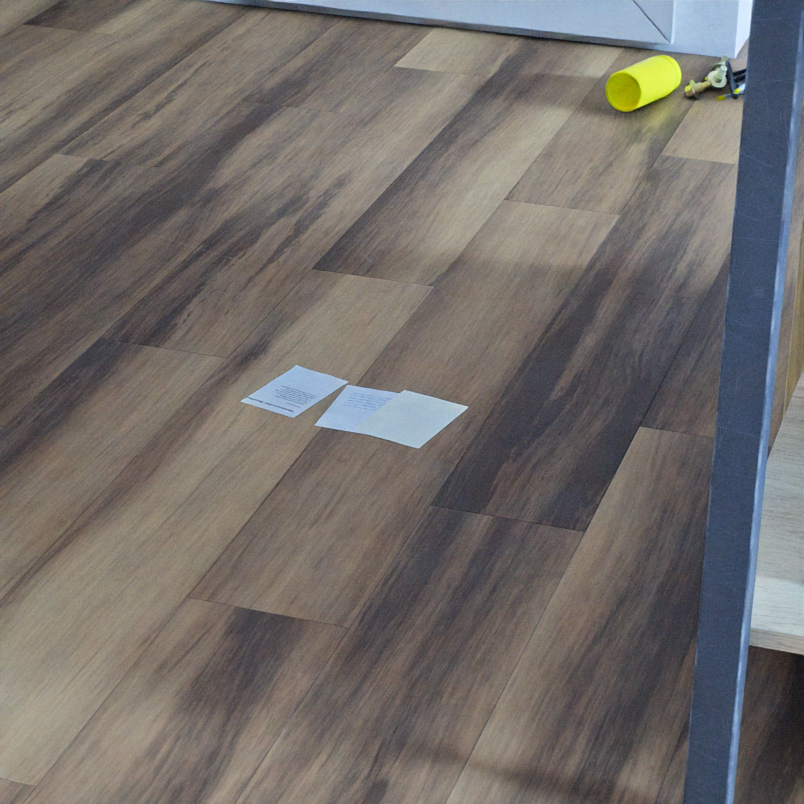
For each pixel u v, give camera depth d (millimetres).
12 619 2311
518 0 4095
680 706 2186
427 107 3773
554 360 2889
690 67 3989
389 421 2724
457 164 3530
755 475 1836
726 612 1899
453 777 2077
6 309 3007
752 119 1710
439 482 2590
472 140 3630
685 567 2425
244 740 2125
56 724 2144
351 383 2819
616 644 2285
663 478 2606
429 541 2467
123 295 3054
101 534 2470
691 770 1977
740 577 1880
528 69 3965
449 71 3948
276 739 2128
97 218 3305
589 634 2301
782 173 1720
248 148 3581
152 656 2252
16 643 2270
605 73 3951
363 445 2669
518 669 2241
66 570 2400
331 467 2619
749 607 1910
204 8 4271
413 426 2713
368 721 2156
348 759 2100
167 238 3239
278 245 3221
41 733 2130
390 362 2877
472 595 2367
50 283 3087
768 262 1754
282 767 2087
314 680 2218
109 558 2424
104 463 2619
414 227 3290
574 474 2611
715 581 1889
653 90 3741
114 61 3972
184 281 3100
